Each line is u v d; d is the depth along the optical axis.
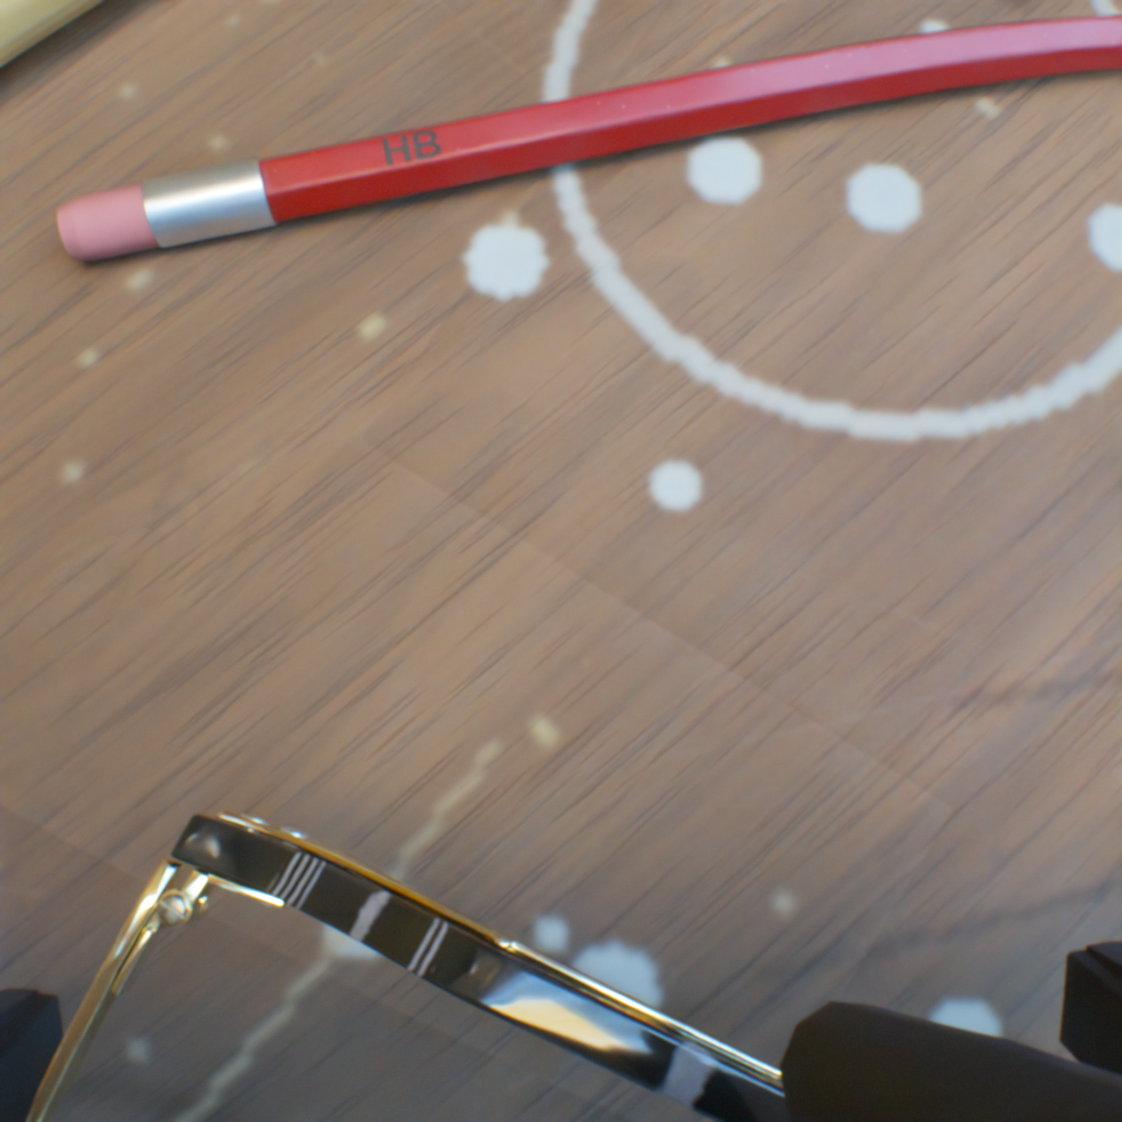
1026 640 0.111
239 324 0.121
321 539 0.115
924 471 0.115
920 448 0.116
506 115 0.119
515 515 0.115
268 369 0.120
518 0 0.131
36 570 0.115
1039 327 0.119
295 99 0.128
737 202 0.124
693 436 0.117
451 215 0.124
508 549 0.114
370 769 0.109
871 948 0.103
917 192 0.124
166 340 0.121
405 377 0.119
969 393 0.117
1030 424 0.116
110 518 0.116
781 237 0.123
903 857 0.106
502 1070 0.101
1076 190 0.124
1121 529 0.113
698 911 0.105
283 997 0.103
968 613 0.111
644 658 0.111
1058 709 0.109
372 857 0.107
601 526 0.115
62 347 0.121
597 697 0.110
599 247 0.123
